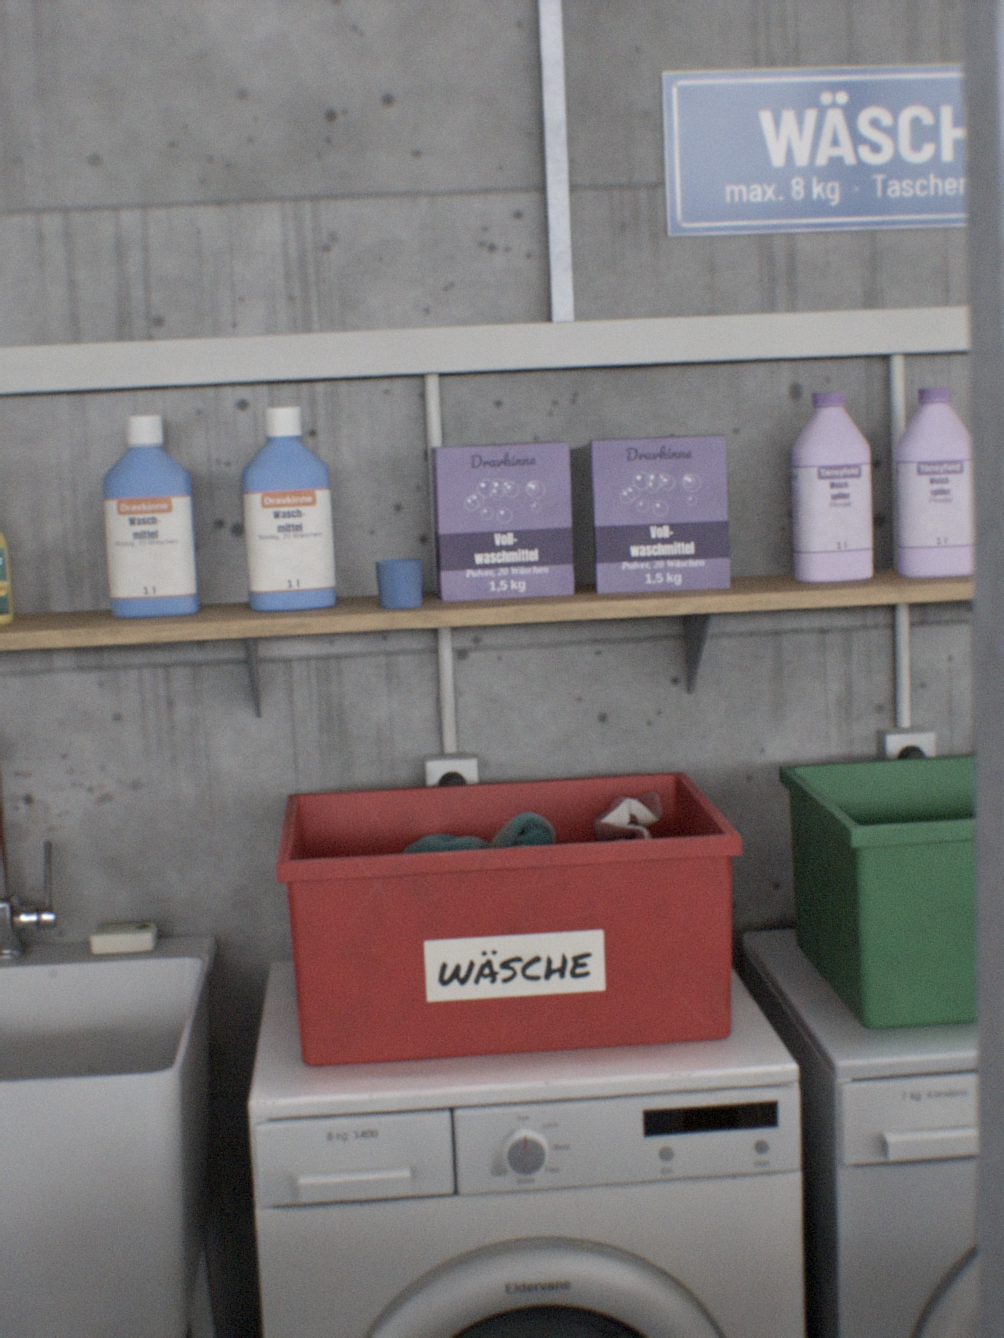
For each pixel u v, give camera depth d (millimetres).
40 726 2774
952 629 2846
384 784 2819
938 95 2737
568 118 2714
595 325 2710
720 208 2737
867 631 2838
